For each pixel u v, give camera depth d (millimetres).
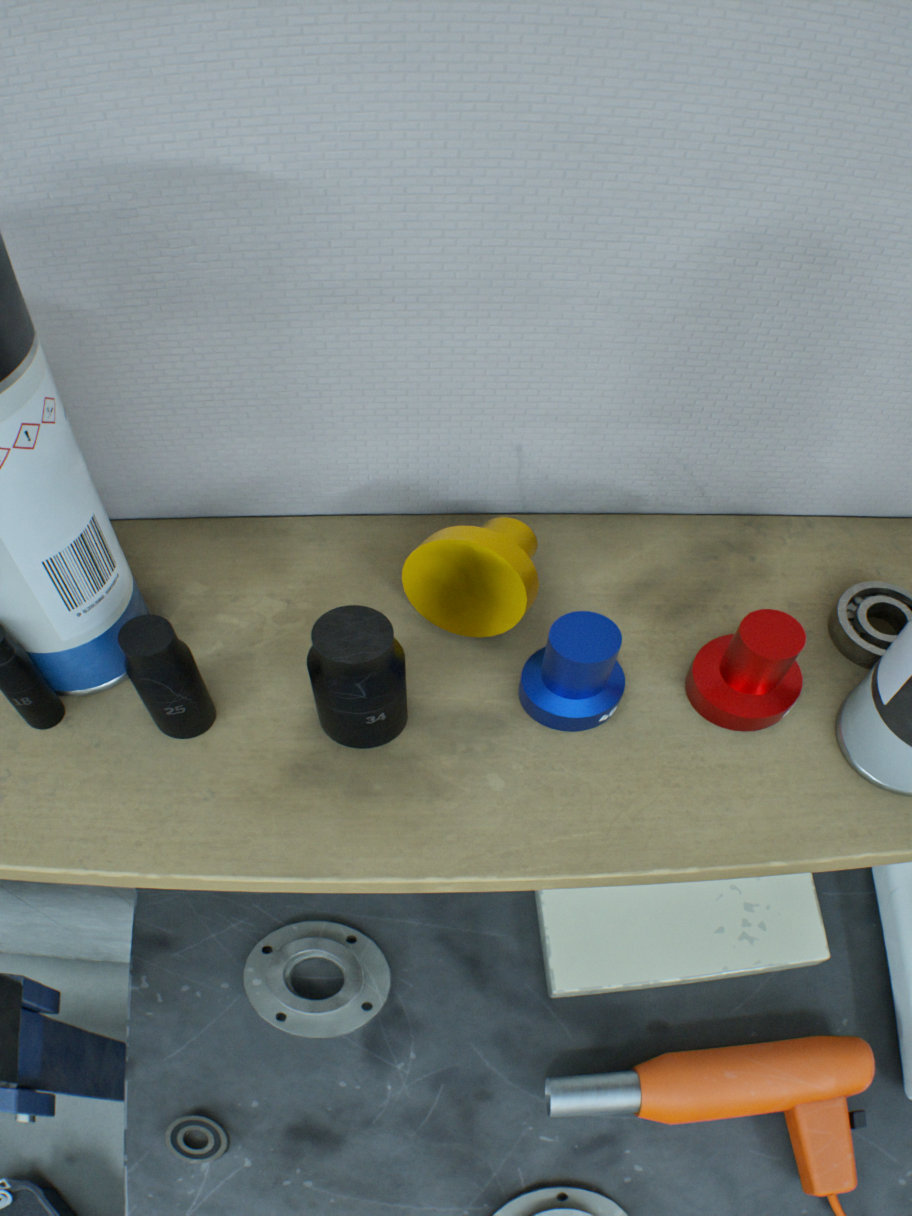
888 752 364
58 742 390
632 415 415
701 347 379
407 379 394
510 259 339
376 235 327
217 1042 699
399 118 283
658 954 727
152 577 444
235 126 282
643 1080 637
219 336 368
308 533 462
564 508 472
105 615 372
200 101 271
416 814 376
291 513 470
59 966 1549
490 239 331
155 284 341
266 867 360
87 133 278
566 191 311
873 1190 610
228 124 281
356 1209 613
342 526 465
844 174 299
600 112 281
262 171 299
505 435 425
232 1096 670
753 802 380
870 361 383
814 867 372
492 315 364
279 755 391
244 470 440
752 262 338
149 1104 660
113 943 1401
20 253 321
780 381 395
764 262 338
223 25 246
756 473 450
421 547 403
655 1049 702
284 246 330
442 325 368
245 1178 625
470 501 466
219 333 366
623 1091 635
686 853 367
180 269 336
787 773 389
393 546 458
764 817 376
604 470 448
